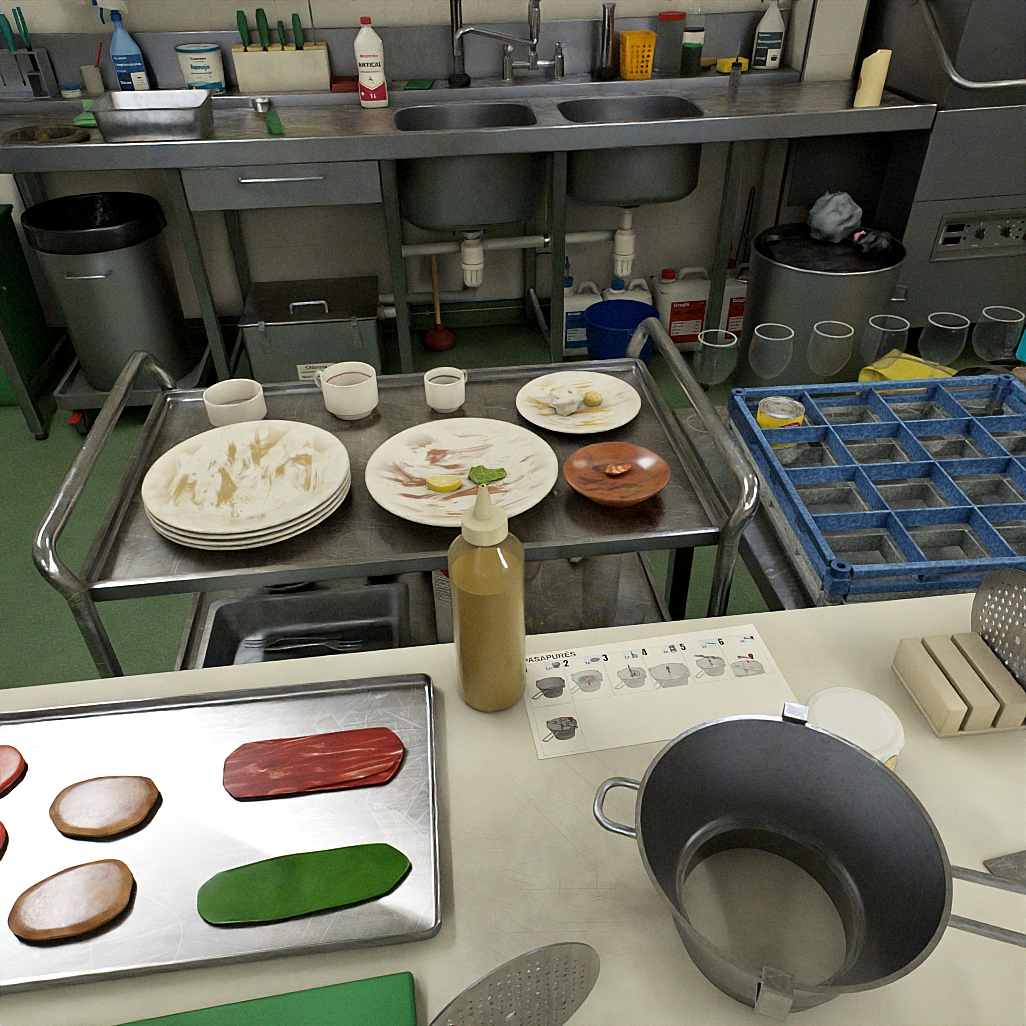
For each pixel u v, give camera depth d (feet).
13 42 9.257
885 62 8.710
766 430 4.632
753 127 8.634
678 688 2.774
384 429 4.373
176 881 2.271
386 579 5.084
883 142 9.531
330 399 4.368
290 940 2.139
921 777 2.497
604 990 2.037
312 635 4.714
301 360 9.868
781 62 10.514
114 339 9.339
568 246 11.606
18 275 10.210
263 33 9.455
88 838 2.379
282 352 9.783
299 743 2.595
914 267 9.762
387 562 3.461
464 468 4.003
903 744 2.494
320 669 2.870
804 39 9.943
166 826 2.402
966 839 2.339
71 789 2.472
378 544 3.616
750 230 11.791
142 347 9.493
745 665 2.850
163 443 4.297
